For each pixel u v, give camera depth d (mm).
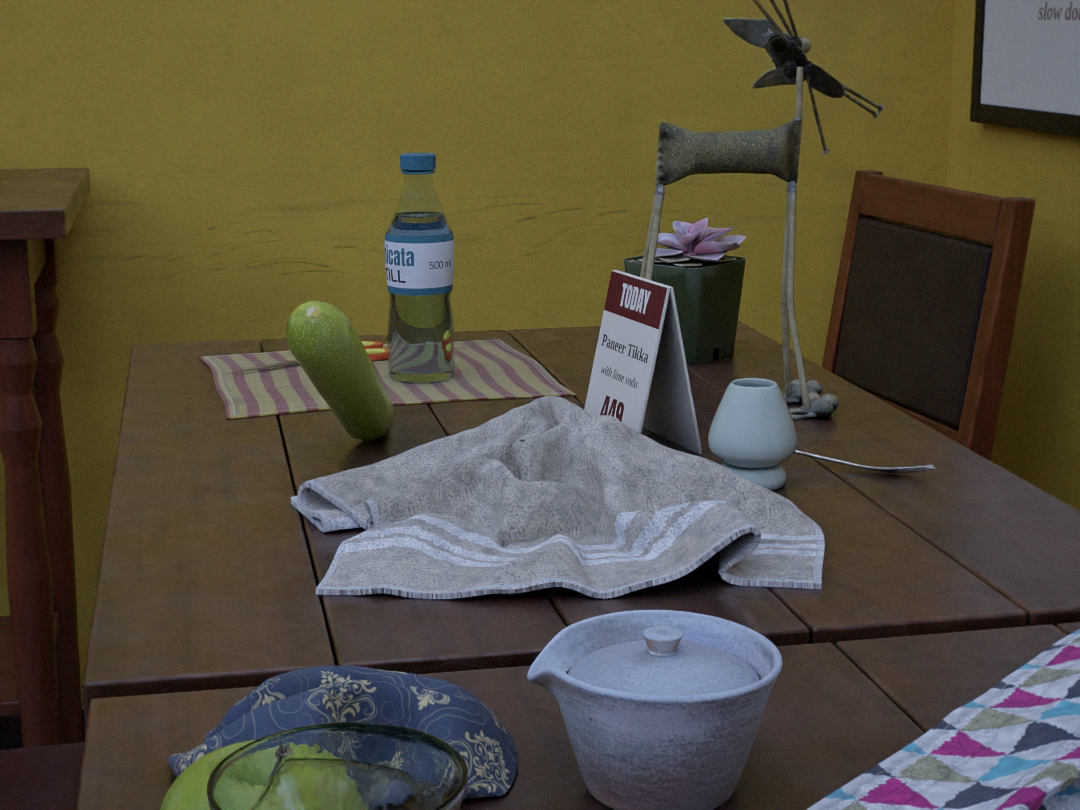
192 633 979
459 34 2428
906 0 2548
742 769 768
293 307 2466
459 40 2430
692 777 742
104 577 1076
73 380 2426
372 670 830
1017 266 2118
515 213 2501
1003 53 2374
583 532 1138
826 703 879
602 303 2557
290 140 2413
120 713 867
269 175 2418
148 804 768
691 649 776
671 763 737
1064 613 1016
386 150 2443
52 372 2298
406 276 1599
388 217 2465
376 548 1089
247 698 776
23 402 1930
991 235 2143
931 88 2586
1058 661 911
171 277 2422
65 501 2343
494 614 1010
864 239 2440
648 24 2478
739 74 2522
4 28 2305
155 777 795
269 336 2468
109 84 2348
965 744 820
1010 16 2348
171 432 1447
